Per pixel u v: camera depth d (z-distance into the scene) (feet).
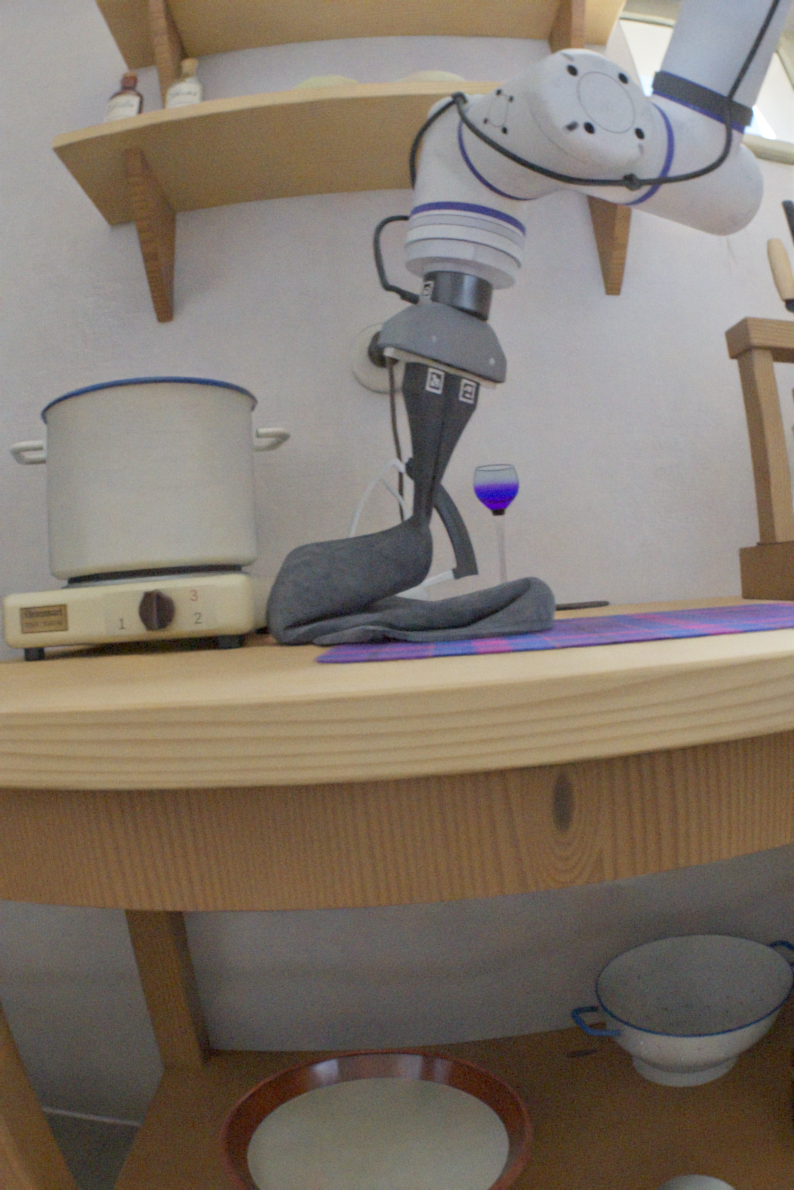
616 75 1.318
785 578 2.280
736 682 1.043
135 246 2.945
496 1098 2.078
